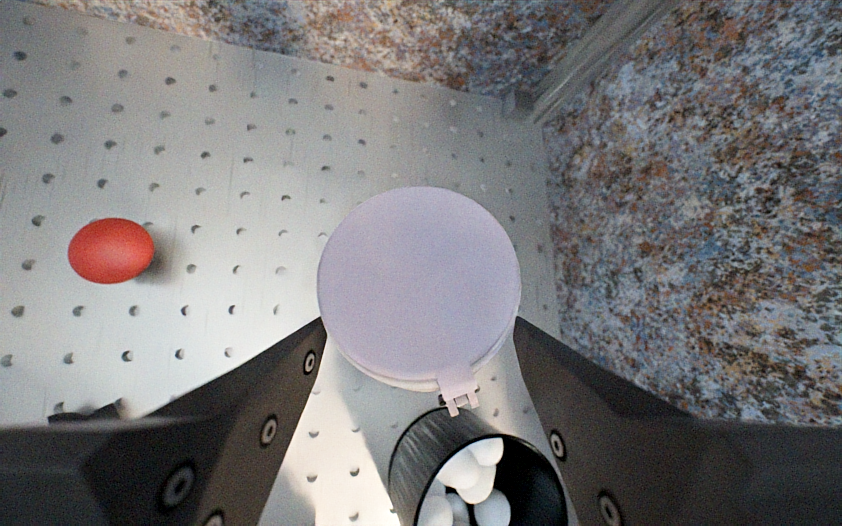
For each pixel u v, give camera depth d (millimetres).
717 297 326
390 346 99
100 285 371
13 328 343
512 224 552
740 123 314
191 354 384
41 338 348
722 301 322
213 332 395
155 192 405
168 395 370
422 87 551
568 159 537
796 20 279
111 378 358
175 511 59
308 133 477
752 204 303
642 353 400
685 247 357
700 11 353
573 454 86
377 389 438
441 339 99
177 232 404
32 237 361
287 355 93
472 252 109
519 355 117
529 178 581
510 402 490
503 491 439
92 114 401
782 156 284
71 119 394
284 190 452
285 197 459
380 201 119
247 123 454
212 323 396
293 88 484
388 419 435
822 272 258
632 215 421
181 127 428
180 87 437
